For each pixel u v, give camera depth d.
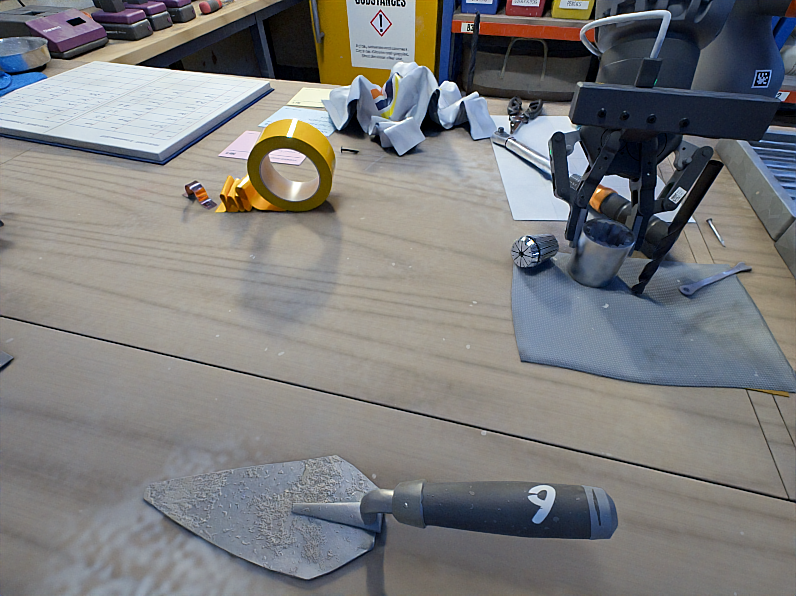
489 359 0.322
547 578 0.221
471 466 0.263
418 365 0.318
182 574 0.222
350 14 1.682
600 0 0.332
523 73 1.783
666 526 0.238
